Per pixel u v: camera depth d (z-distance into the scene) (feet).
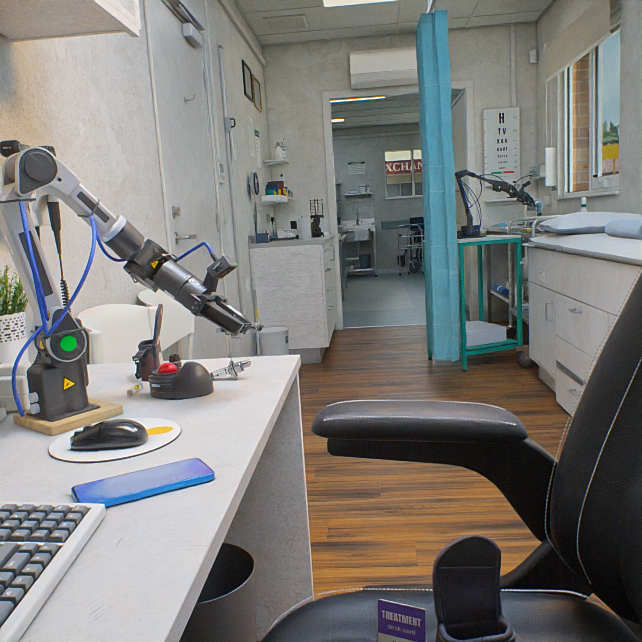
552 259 10.835
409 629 2.220
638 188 11.887
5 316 4.194
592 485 2.377
